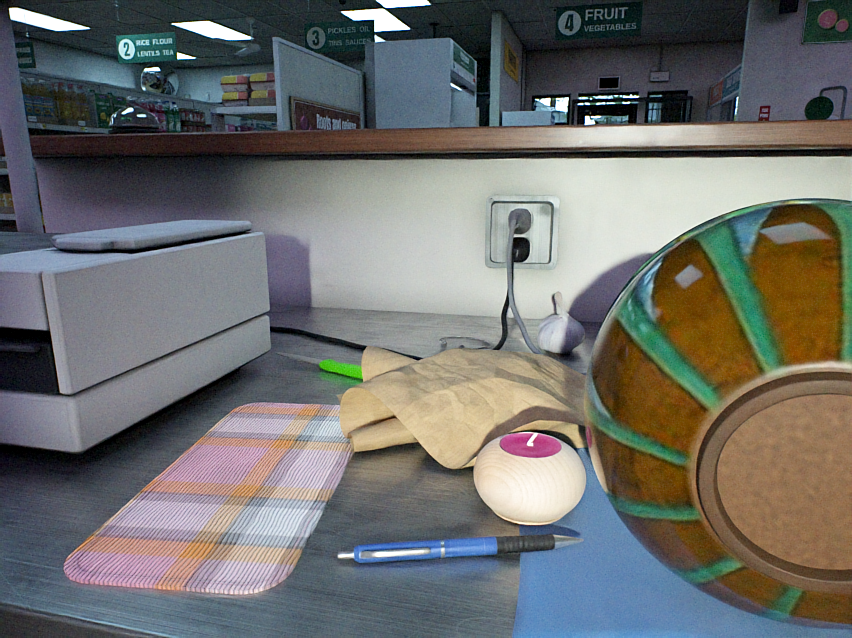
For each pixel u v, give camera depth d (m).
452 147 0.818
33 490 0.438
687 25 8.682
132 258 0.498
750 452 0.247
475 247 0.943
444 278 0.967
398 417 0.480
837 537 0.243
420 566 0.352
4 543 0.375
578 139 0.777
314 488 0.435
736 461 0.250
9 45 0.834
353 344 0.787
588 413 0.309
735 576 0.268
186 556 0.358
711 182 0.841
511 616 0.313
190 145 0.912
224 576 0.340
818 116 5.359
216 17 8.158
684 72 9.930
